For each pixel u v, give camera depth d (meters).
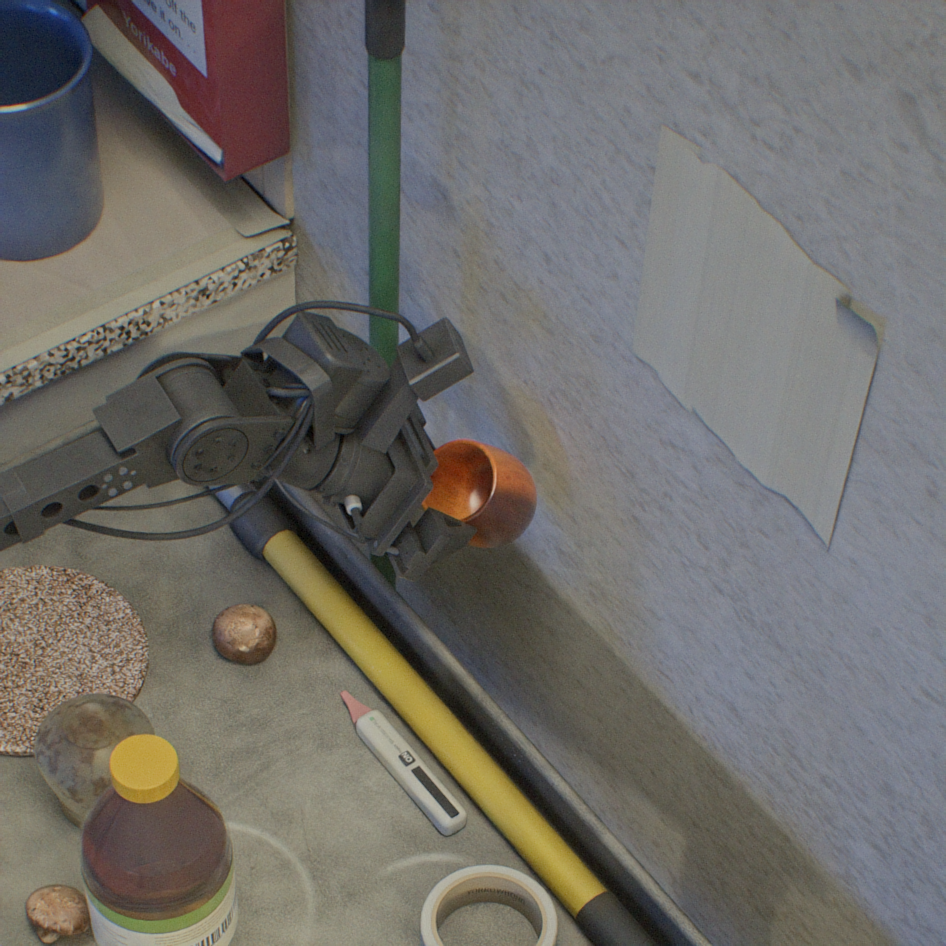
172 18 1.844
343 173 1.893
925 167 1.301
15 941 1.760
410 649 1.890
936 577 1.481
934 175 1.298
